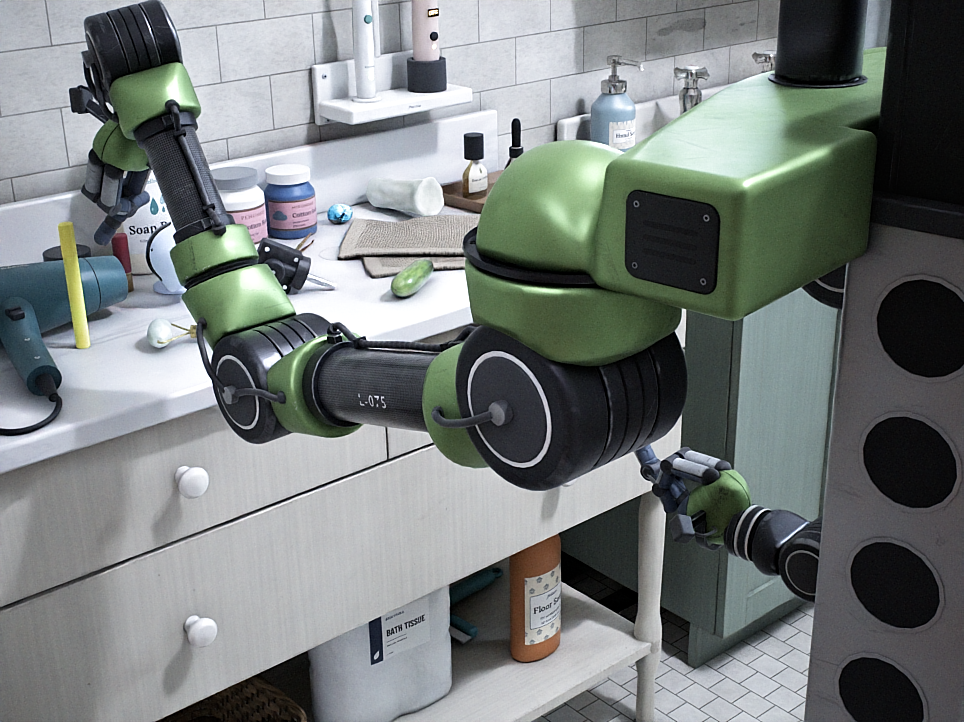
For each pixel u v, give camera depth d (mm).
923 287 795
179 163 1187
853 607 901
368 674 1830
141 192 1379
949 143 772
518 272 789
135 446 1318
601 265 757
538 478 844
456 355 929
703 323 2043
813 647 936
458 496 1644
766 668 2274
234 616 1465
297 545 1495
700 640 2260
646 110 2275
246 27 1756
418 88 1885
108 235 1390
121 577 1352
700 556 2190
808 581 1299
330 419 1084
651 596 2029
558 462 825
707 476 1371
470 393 871
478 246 825
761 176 692
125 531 1339
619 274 749
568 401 806
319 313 1507
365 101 1827
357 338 1075
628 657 2029
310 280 1568
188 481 1335
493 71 2058
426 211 1840
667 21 2282
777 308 2043
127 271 1578
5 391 1317
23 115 1594
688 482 2165
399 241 1728
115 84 1186
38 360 1297
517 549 1747
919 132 783
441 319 1506
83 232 1662
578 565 2554
